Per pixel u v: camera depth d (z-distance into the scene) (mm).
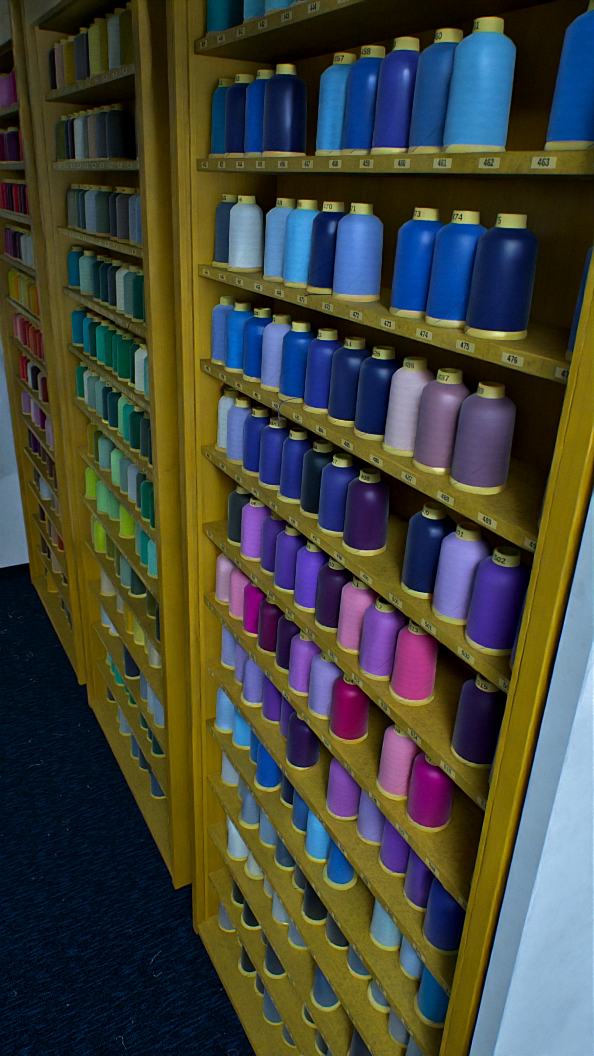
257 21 977
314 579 1168
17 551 3638
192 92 1168
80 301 2022
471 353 734
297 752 1311
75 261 2112
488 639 804
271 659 1352
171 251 1409
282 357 1100
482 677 874
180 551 1673
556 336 757
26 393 3203
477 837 996
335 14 850
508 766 740
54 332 2212
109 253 2207
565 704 657
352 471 1041
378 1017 1260
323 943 1379
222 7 1095
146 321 1466
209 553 1525
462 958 873
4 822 2284
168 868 2121
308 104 1172
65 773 2481
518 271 702
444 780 967
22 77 2066
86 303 1972
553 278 816
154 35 1257
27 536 3504
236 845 1721
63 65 1862
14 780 2444
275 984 1640
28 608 3418
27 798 2375
